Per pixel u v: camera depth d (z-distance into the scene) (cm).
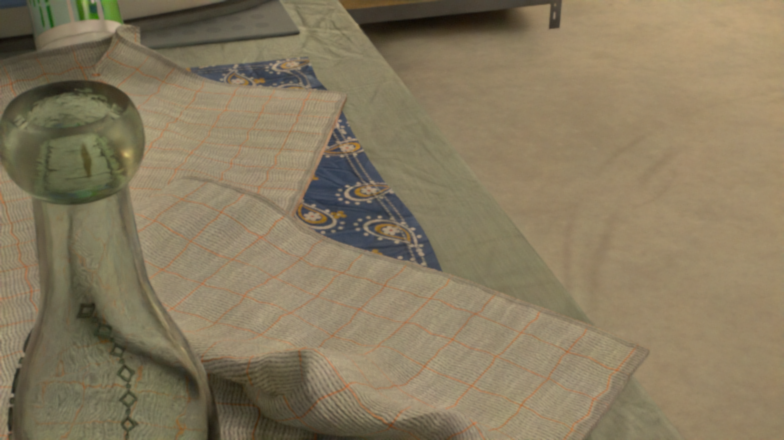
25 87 83.1
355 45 94.7
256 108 82.7
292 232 66.8
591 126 282.8
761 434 185.3
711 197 252.5
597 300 217.8
